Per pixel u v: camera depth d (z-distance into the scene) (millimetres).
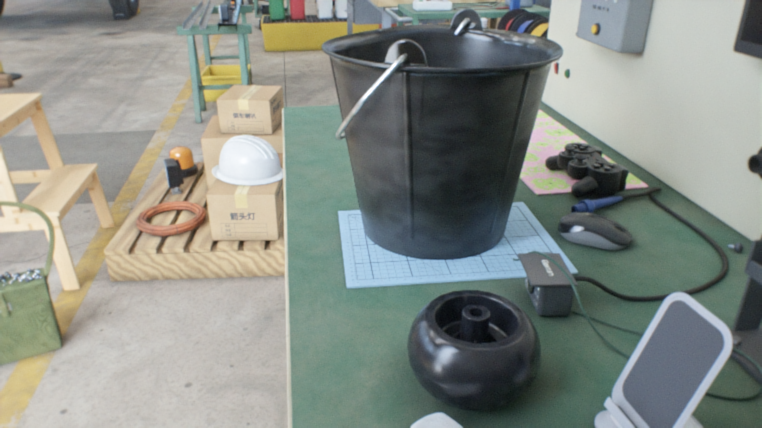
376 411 557
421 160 720
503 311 585
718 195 919
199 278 2367
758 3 771
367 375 601
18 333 1882
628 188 1027
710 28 912
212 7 4991
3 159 2102
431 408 560
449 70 643
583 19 1196
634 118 1130
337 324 678
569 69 1377
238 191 2294
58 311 2164
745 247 843
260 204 2293
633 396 515
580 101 1336
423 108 682
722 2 884
